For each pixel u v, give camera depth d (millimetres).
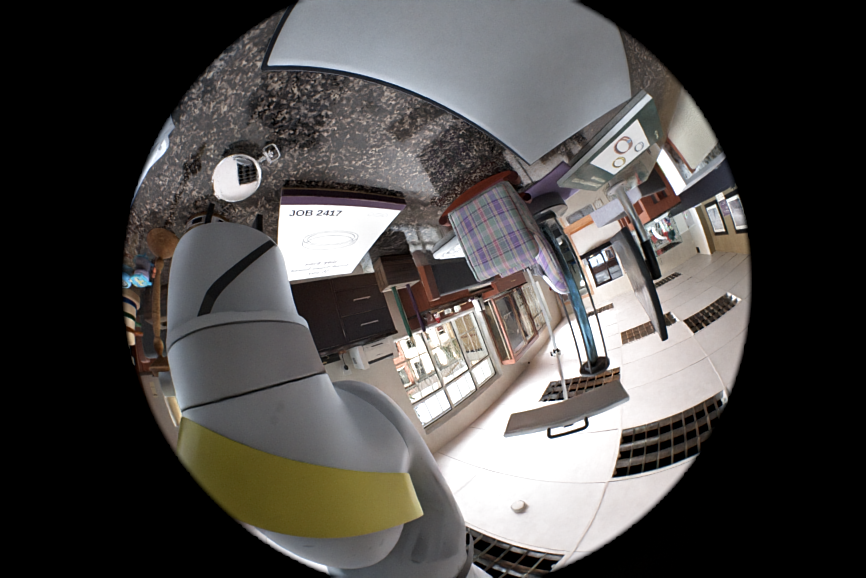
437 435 1896
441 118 131
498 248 235
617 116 121
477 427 2085
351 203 187
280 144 89
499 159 211
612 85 63
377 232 270
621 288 4179
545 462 986
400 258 412
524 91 96
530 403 2133
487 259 245
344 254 290
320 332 1303
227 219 111
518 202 221
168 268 70
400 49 52
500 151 196
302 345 56
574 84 79
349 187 177
